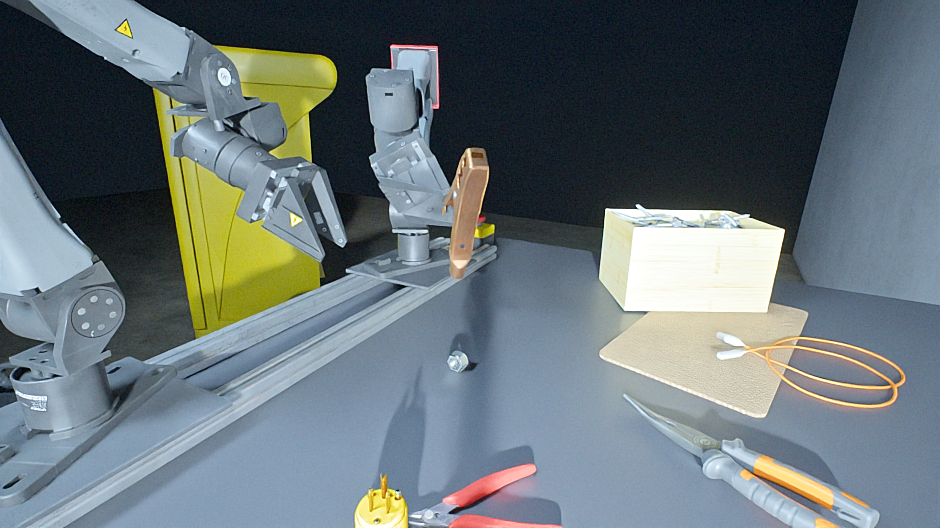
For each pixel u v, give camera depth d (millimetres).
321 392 547
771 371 615
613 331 725
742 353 645
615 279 848
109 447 399
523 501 401
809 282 3084
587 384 579
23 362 389
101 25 388
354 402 530
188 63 467
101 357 405
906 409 548
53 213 372
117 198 5342
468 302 820
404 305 763
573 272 994
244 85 1883
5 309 379
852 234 2362
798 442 486
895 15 2359
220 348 608
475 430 489
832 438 493
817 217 3222
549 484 420
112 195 5506
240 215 516
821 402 557
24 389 378
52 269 367
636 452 464
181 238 1953
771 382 589
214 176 1941
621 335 704
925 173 1657
